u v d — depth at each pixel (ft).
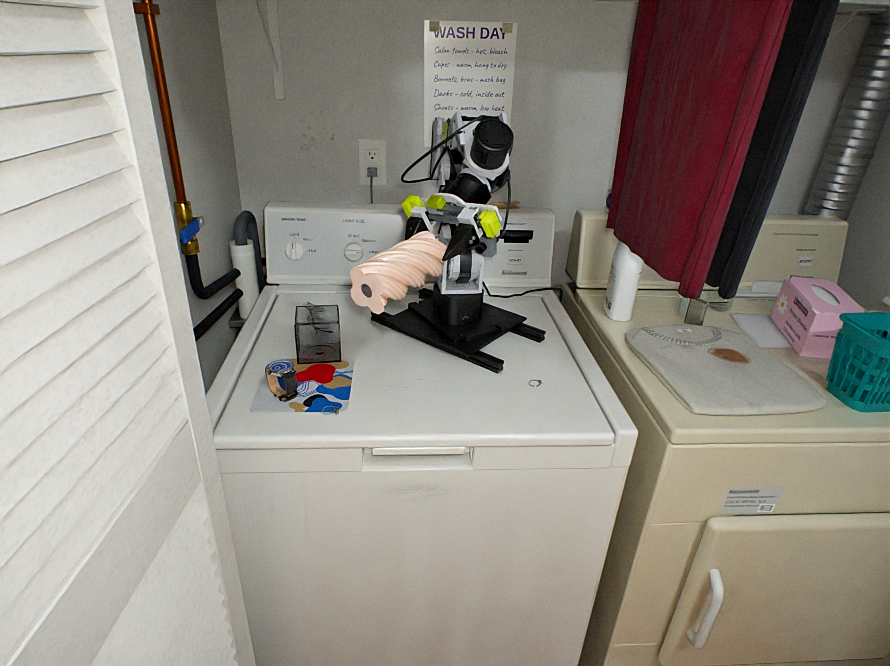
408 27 4.218
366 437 2.692
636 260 3.740
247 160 4.585
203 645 2.336
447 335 3.398
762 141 2.092
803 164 4.930
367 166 4.656
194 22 3.640
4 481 1.227
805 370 3.450
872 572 3.323
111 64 1.483
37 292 1.265
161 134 3.147
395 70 4.349
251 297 4.372
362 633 3.430
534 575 3.291
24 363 1.272
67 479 1.412
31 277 1.265
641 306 4.196
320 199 4.776
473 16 4.214
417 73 4.370
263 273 4.682
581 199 4.937
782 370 3.307
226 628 2.542
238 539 2.988
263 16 3.804
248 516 2.916
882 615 3.534
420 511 2.985
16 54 1.182
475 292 3.495
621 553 3.501
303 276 4.270
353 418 2.807
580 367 3.402
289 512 2.923
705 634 3.261
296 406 2.862
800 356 3.609
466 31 4.254
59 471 1.400
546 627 3.530
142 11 2.699
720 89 2.064
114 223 1.576
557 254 5.165
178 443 1.949
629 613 3.523
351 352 3.388
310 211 4.162
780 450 2.962
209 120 3.940
